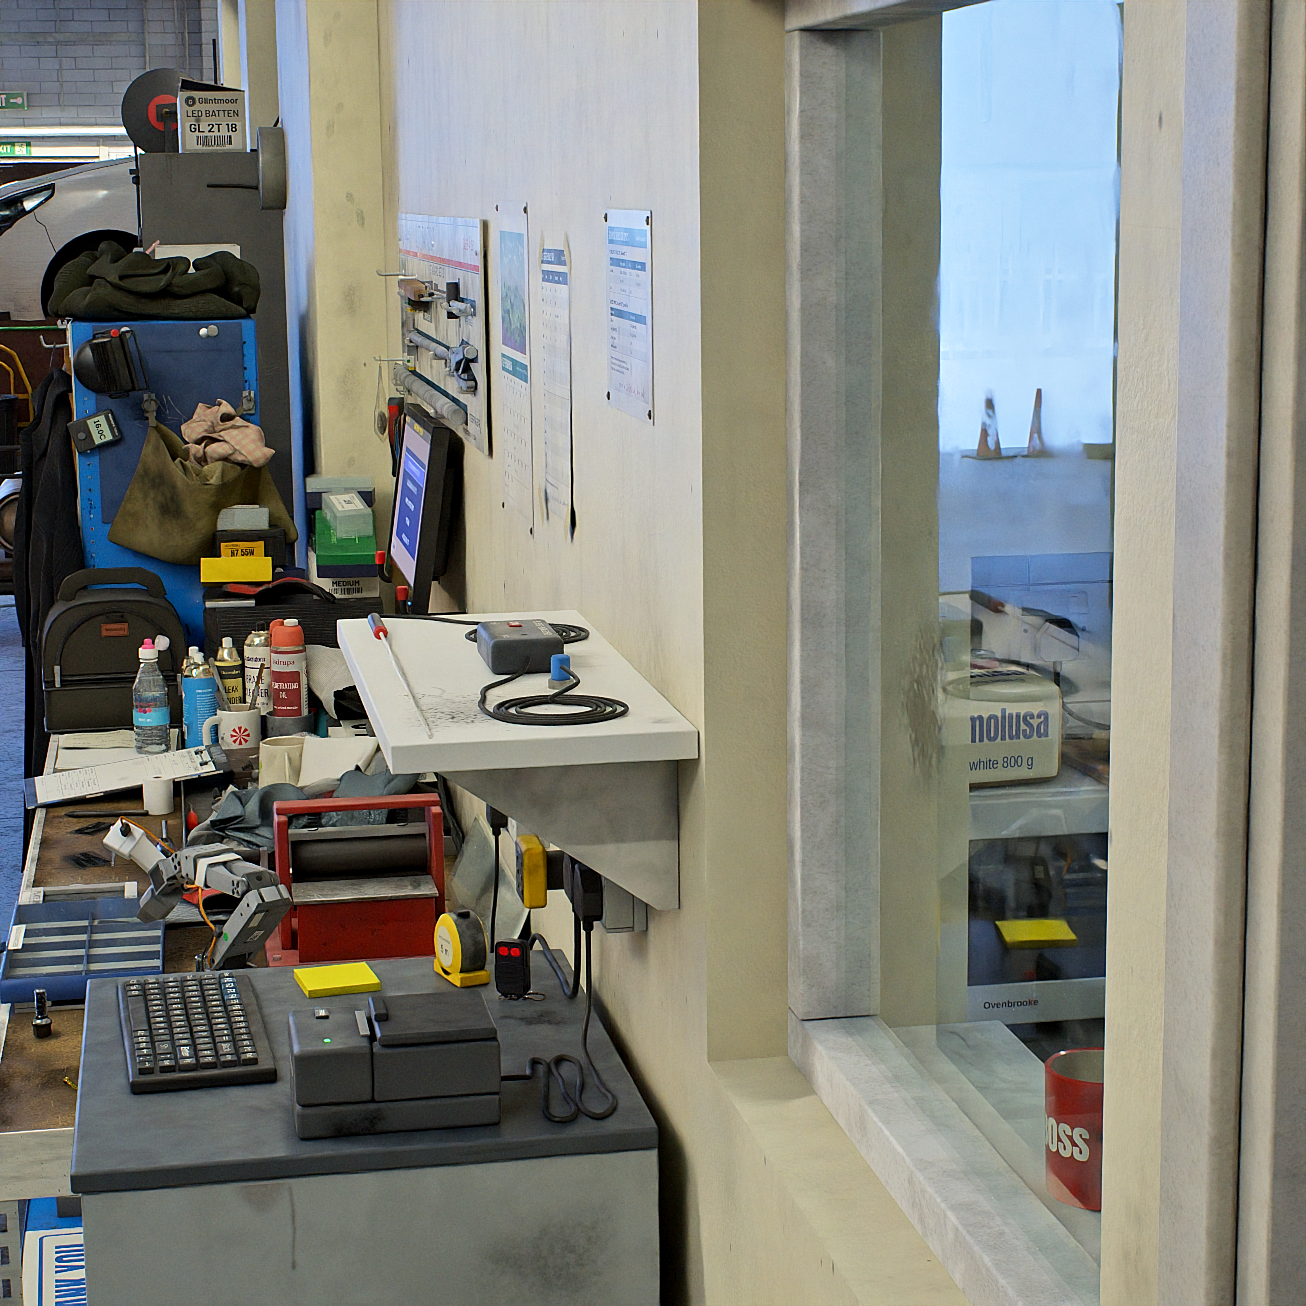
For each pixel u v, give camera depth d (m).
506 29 3.200
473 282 3.549
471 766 2.173
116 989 2.727
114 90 16.738
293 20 5.415
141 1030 2.529
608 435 2.593
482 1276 2.305
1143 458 1.173
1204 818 1.080
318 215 5.045
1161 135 1.135
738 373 2.137
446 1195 2.286
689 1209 2.347
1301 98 0.991
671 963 2.381
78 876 3.924
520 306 3.175
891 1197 1.930
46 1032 3.172
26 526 5.161
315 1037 2.305
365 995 2.696
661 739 2.199
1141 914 1.201
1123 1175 1.239
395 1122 2.295
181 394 5.095
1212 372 1.051
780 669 2.187
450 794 4.283
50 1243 3.450
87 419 5.055
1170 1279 1.141
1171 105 1.122
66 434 5.087
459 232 3.688
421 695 2.369
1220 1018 1.080
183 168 6.795
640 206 2.366
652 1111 2.515
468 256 3.593
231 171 6.819
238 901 3.733
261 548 5.032
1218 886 1.071
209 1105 2.376
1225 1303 1.103
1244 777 1.064
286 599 4.902
